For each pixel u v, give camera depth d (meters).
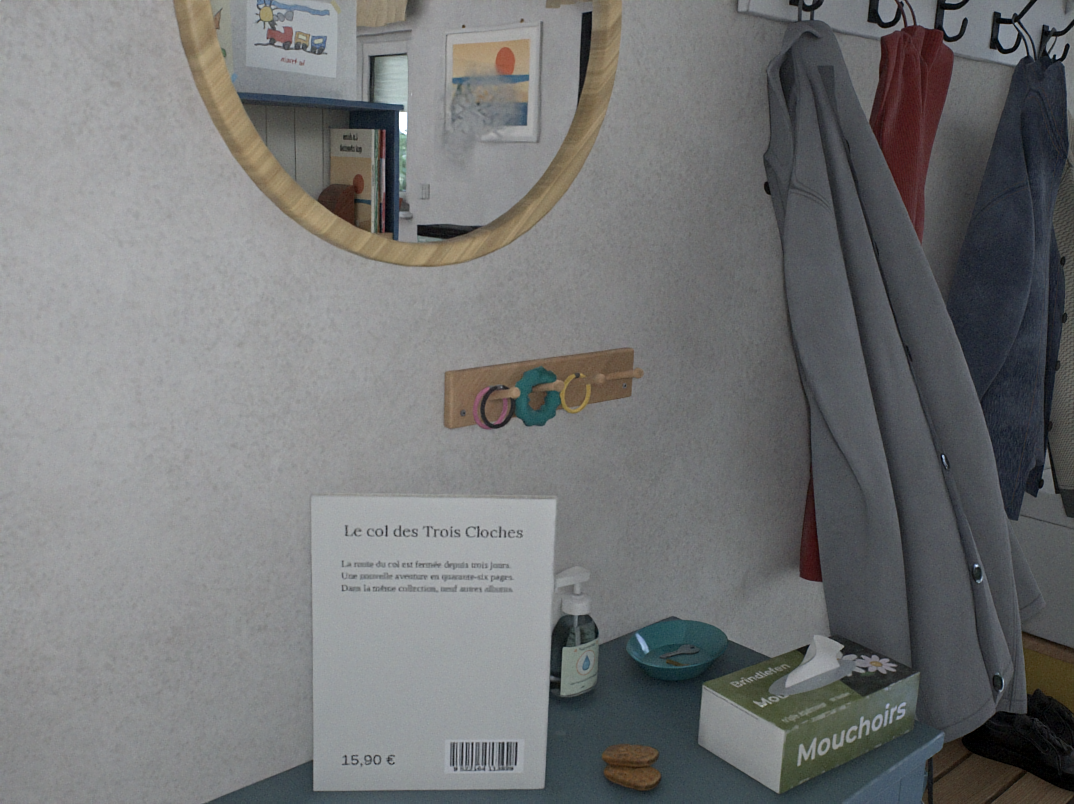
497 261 1.123
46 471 0.844
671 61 1.248
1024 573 1.357
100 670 0.906
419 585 0.981
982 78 1.771
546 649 1.005
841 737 1.087
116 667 0.915
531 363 1.166
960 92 1.729
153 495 0.909
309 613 1.043
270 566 1.002
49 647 0.872
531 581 0.988
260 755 1.035
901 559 1.201
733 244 1.394
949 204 1.774
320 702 0.999
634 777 1.040
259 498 0.980
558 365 1.195
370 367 1.038
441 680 1.004
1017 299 1.674
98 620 0.897
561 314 1.203
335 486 1.036
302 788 1.023
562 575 1.176
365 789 1.023
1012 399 1.711
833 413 1.185
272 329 0.957
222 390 0.935
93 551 0.882
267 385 0.964
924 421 1.244
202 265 0.901
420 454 1.101
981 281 1.708
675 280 1.328
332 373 1.009
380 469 1.069
